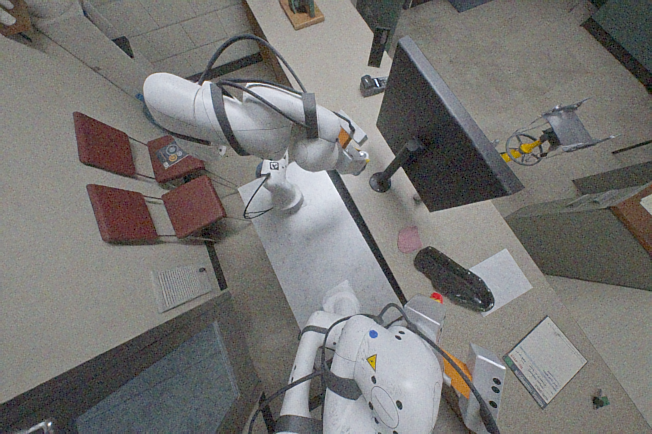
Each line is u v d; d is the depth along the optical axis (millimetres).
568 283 1274
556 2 2320
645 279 973
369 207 727
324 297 637
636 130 1912
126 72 1323
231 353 1248
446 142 382
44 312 599
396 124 535
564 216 1173
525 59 2107
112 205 895
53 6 965
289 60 886
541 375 603
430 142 430
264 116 219
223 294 1431
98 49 1163
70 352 612
